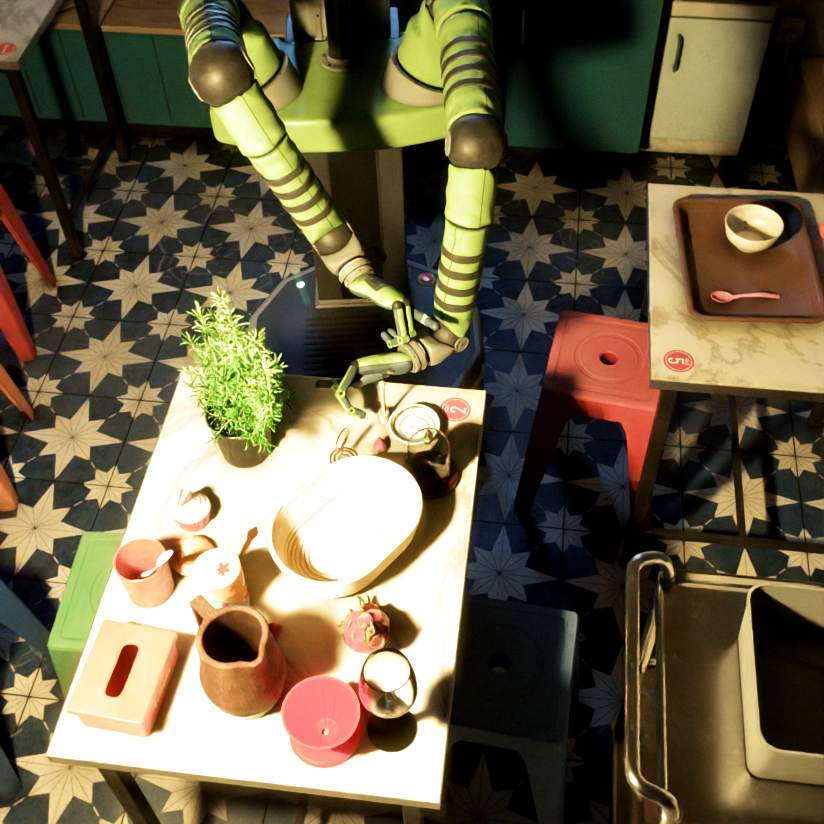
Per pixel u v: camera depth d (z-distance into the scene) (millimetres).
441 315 1979
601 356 2531
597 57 3324
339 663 1723
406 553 1850
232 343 1729
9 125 3911
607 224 3485
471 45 1894
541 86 3428
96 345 3201
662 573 1735
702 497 2800
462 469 1961
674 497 2802
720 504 2785
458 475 1941
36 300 3329
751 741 1532
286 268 3392
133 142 3827
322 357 2792
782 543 2531
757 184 3593
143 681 1636
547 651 2045
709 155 3697
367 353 2794
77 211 3594
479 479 2855
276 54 2120
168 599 1805
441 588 1805
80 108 3777
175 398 2087
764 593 1631
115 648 1672
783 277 2252
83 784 2361
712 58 3394
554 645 2052
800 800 1537
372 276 1950
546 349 3144
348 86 2188
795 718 1612
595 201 3559
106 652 1668
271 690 1609
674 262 2293
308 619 1775
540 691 1994
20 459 2936
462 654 2047
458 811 2302
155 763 1627
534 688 1998
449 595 1796
